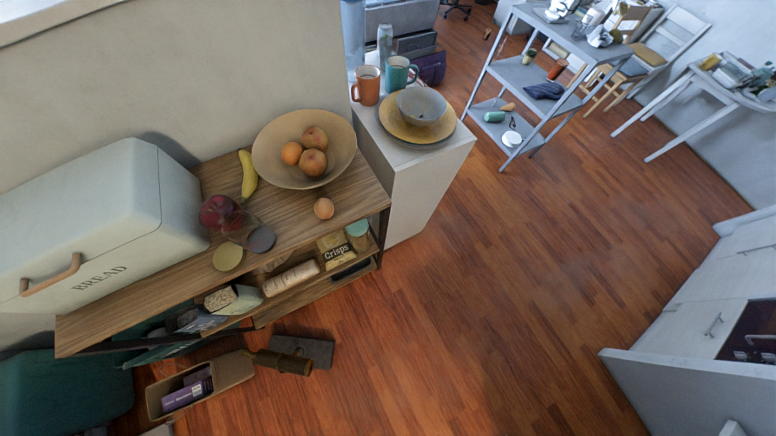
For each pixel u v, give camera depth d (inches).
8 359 23.39
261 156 19.03
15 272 9.79
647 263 55.10
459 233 56.94
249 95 18.40
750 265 39.67
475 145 70.19
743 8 50.31
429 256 54.08
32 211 11.18
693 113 71.52
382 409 40.77
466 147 26.24
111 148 13.33
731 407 24.93
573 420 40.32
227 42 14.50
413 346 45.65
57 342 13.70
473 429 39.71
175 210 14.74
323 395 41.38
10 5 8.79
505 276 52.58
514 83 50.66
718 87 45.38
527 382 43.24
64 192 11.81
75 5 8.92
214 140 20.19
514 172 66.17
